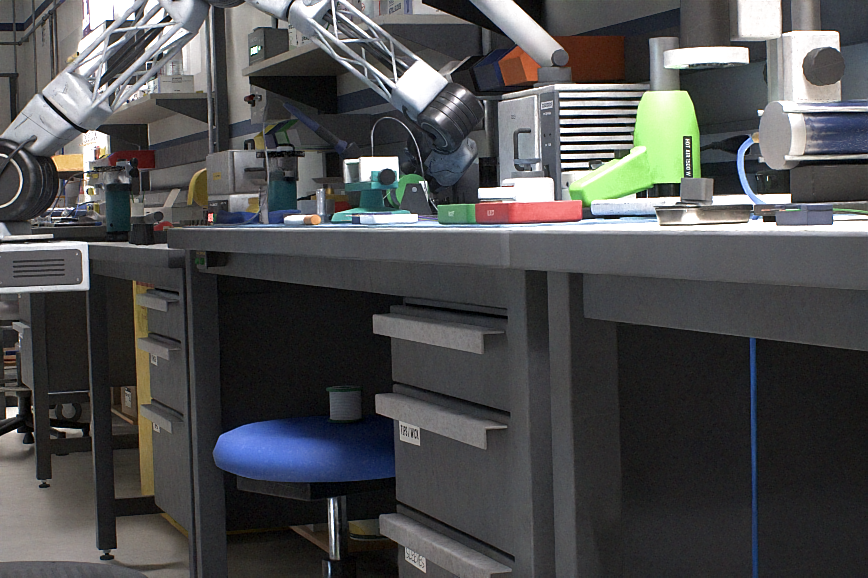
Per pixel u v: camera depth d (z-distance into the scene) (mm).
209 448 3454
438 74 2911
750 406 1915
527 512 1795
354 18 4293
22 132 3012
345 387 2852
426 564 2128
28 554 5076
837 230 1166
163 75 6498
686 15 1985
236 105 6418
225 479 3659
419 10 3780
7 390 7173
